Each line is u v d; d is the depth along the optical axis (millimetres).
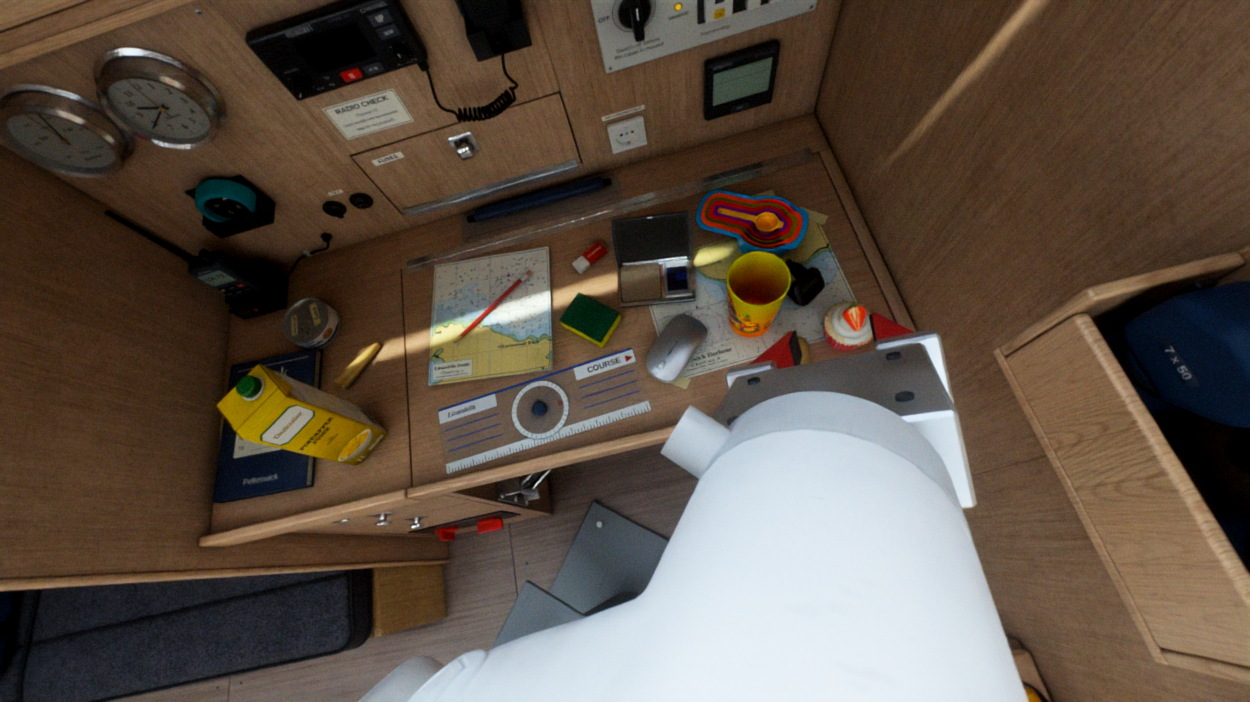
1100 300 323
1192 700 438
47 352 662
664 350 767
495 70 705
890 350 235
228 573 832
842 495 107
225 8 574
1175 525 303
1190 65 325
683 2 659
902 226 706
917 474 125
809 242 809
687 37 705
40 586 599
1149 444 307
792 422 143
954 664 74
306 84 641
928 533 103
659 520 1504
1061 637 588
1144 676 483
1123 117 375
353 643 1137
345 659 1525
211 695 1558
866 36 678
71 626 1220
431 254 932
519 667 113
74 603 1236
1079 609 547
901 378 200
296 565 978
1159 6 334
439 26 637
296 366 878
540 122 799
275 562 932
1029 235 489
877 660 71
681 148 911
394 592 1295
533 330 835
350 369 852
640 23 642
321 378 882
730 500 116
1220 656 296
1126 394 317
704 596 88
